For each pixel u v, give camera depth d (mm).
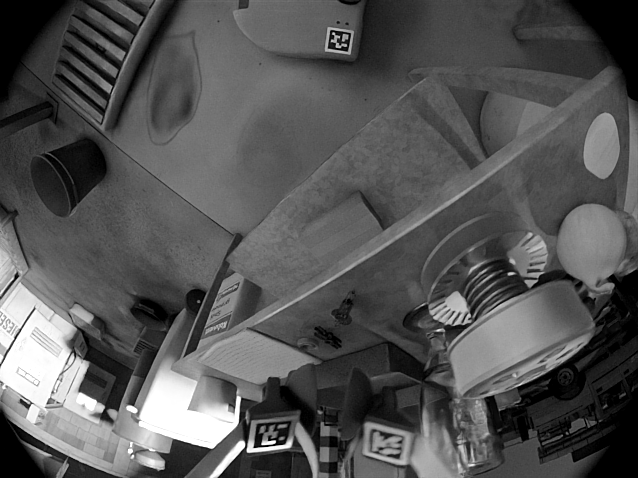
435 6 383
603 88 66
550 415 2800
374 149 550
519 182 137
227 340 314
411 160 561
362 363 288
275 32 378
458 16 388
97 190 818
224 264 827
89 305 1682
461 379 120
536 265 148
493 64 462
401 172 586
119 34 362
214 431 849
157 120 638
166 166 761
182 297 1342
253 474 3650
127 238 1022
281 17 353
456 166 556
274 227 729
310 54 428
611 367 2109
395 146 540
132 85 537
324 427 1685
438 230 174
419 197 632
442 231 174
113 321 1827
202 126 667
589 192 128
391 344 293
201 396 438
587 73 343
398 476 1055
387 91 584
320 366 336
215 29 457
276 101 621
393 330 281
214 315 961
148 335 1613
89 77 429
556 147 112
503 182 140
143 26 367
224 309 932
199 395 440
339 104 623
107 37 363
